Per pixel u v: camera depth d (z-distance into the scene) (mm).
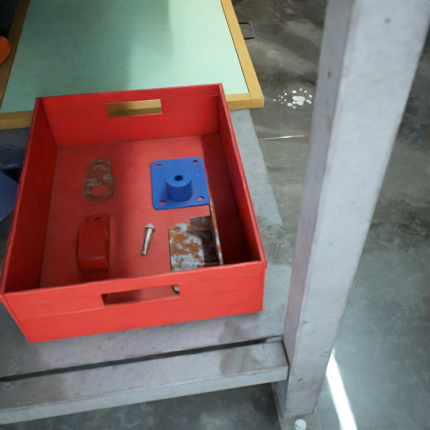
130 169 860
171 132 912
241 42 1150
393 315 895
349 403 785
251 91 1014
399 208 1078
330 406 781
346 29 299
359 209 418
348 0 290
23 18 1209
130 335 658
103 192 820
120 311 619
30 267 663
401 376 817
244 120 984
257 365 636
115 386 614
